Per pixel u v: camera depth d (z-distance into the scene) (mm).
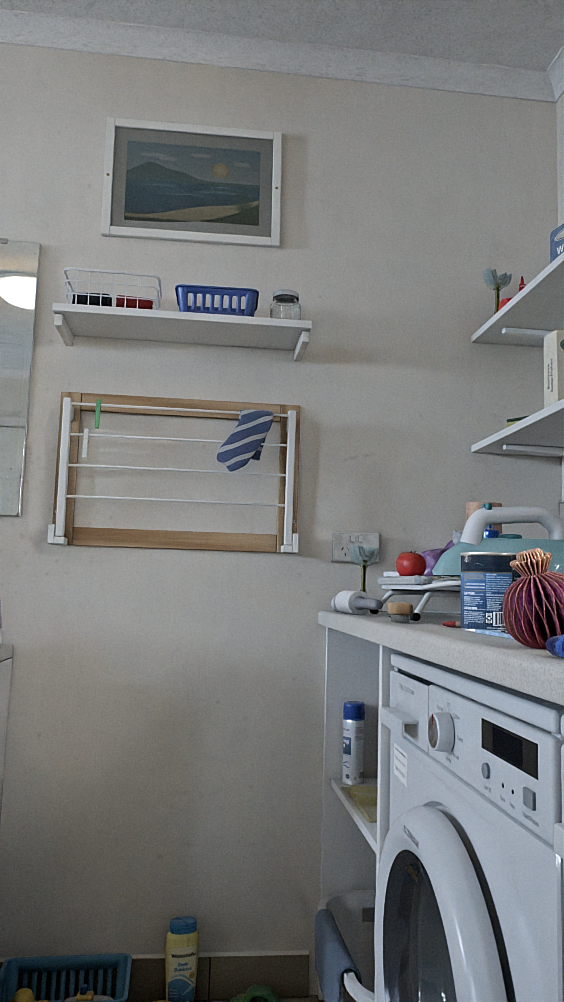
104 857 1728
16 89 1924
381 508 1904
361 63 2020
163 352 1886
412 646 1027
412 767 1123
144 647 1795
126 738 1765
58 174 1910
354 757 1739
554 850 616
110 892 1721
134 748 1764
